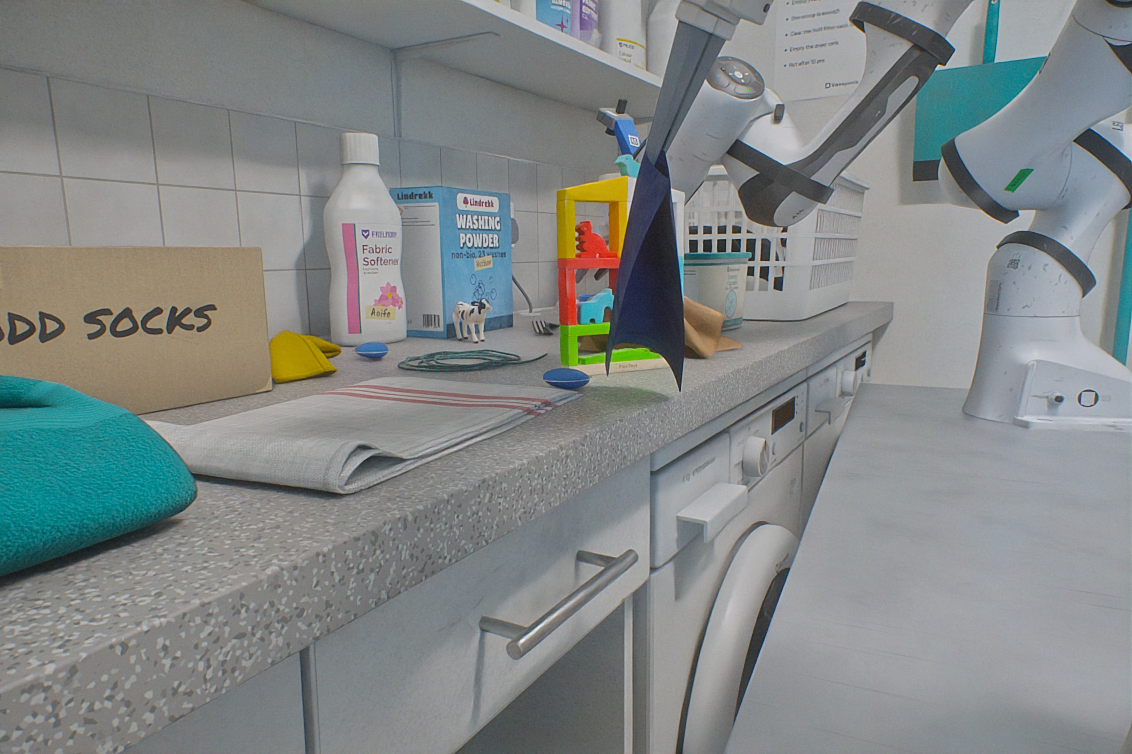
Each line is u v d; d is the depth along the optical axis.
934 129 1.614
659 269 0.651
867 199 1.760
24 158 0.772
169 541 0.342
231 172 0.964
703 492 0.852
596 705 0.783
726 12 0.567
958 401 1.178
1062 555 0.596
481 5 0.997
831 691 0.415
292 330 1.061
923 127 1.622
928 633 0.477
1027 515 0.683
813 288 1.349
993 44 1.550
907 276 1.742
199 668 0.285
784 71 1.809
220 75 0.952
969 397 1.096
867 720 0.390
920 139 1.632
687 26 0.555
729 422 0.919
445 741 0.484
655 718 0.788
